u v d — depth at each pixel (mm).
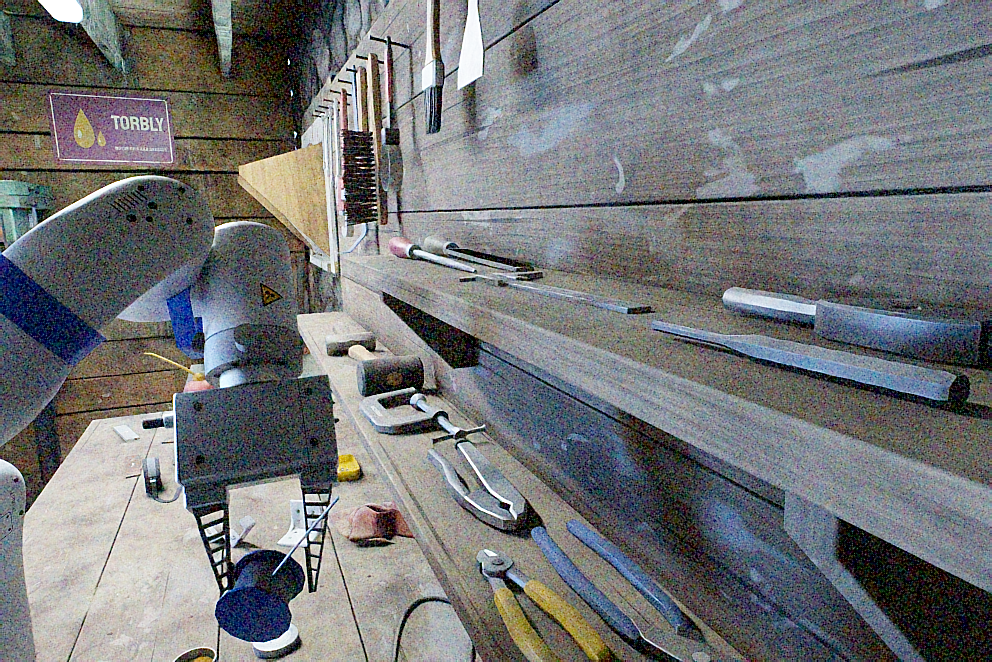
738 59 391
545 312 371
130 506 1380
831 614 363
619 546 568
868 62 314
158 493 1439
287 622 455
